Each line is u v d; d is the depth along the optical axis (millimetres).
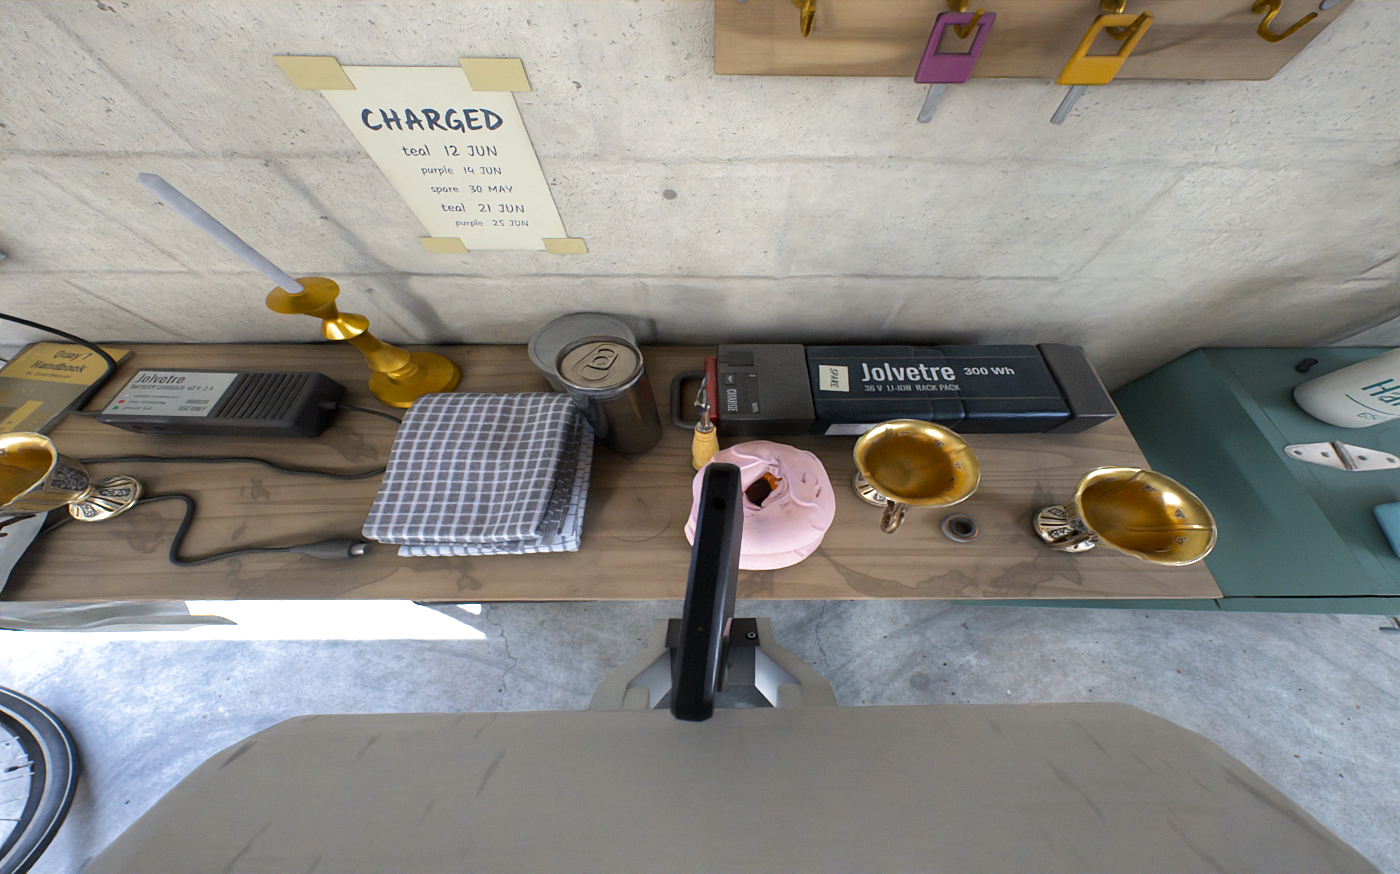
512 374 506
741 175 320
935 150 303
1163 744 94
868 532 414
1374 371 435
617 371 327
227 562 394
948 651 1113
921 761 91
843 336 517
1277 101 274
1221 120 284
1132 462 455
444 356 518
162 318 481
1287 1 217
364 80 260
